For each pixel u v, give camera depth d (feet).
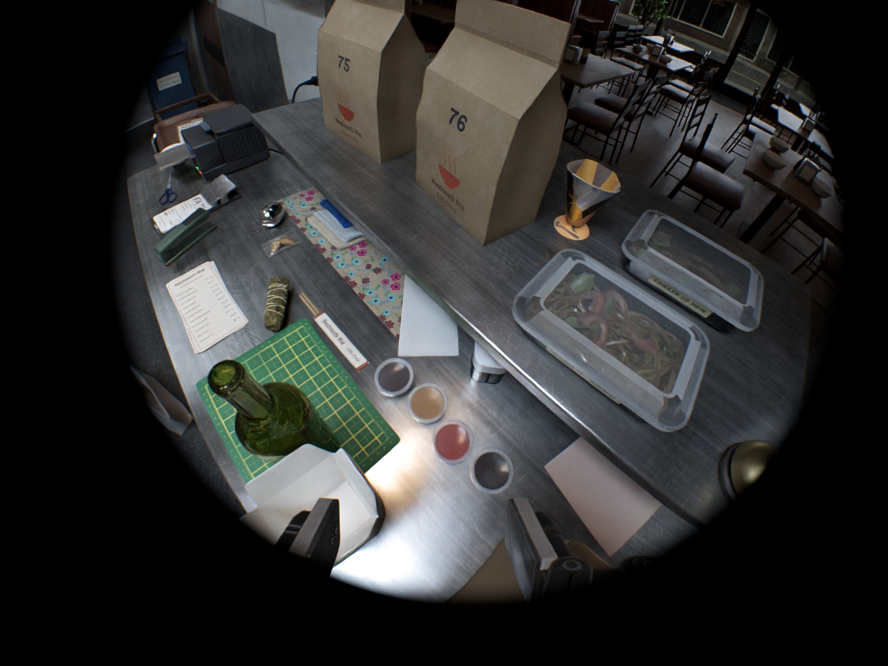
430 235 1.674
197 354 1.686
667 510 1.449
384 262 2.397
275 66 3.657
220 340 1.776
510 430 1.692
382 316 2.076
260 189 2.783
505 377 1.906
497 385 1.865
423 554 1.235
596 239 1.842
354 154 2.117
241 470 1.324
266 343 1.813
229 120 2.729
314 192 2.850
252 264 2.204
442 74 1.464
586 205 1.647
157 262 2.062
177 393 3.736
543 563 0.251
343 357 1.847
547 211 1.966
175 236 2.067
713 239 2.022
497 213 1.552
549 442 1.670
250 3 3.451
